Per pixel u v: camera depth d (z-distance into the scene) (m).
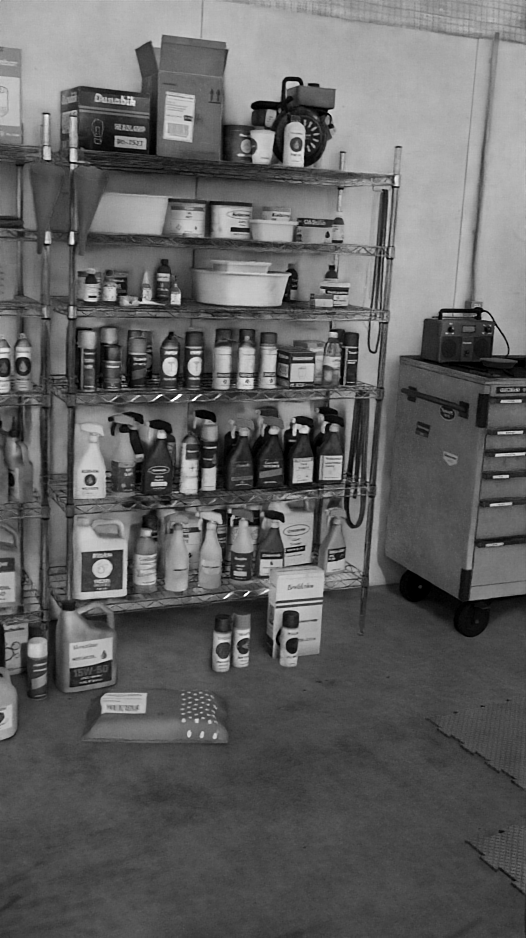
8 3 3.489
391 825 2.791
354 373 3.870
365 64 4.068
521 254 4.577
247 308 3.614
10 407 3.802
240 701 3.476
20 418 3.767
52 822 2.723
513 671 3.835
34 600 4.011
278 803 2.869
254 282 3.633
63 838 2.655
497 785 3.025
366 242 4.248
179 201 3.643
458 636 4.146
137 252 3.865
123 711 3.243
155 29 3.707
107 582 3.644
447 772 3.084
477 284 4.518
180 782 2.951
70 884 2.473
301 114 3.637
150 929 2.330
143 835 2.686
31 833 2.669
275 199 4.042
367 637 4.087
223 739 3.199
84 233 3.243
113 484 3.600
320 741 3.231
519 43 4.479
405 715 3.437
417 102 4.199
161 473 3.648
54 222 3.716
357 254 3.701
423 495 4.207
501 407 3.853
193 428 4.121
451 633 4.174
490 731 3.335
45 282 3.276
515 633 4.209
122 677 3.612
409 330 4.429
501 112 4.370
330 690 3.596
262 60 3.894
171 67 3.383
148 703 3.305
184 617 4.195
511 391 3.852
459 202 4.386
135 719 3.194
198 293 3.733
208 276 3.653
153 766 3.031
